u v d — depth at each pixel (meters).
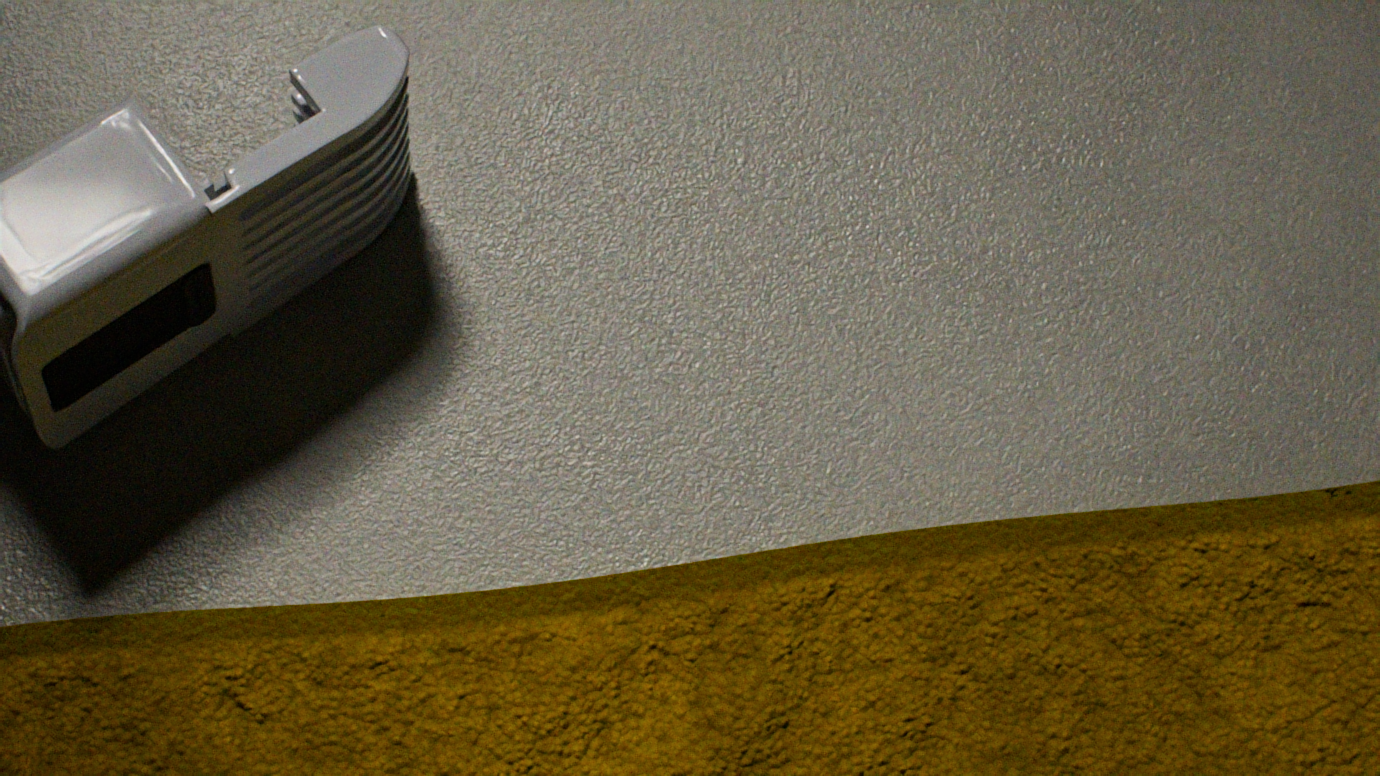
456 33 0.539
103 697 0.498
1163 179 0.534
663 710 0.499
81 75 0.536
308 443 0.516
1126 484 0.517
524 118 0.535
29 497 0.513
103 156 0.479
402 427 0.518
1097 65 0.540
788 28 0.541
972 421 0.520
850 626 0.504
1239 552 0.509
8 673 0.499
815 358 0.523
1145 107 0.538
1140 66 0.540
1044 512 0.515
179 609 0.507
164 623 0.502
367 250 0.527
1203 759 0.499
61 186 0.477
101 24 0.539
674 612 0.504
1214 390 0.522
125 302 0.483
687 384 0.521
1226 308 0.527
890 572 0.507
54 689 0.498
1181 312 0.527
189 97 0.535
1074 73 0.540
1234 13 0.544
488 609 0.504
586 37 0.540
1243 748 0.499
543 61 0.538
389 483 0.515
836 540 0.508
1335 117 0.538
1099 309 0.526
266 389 0.519
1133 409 0.521
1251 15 0.544
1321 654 0.504
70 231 0.474
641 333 0.524
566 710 0.499
